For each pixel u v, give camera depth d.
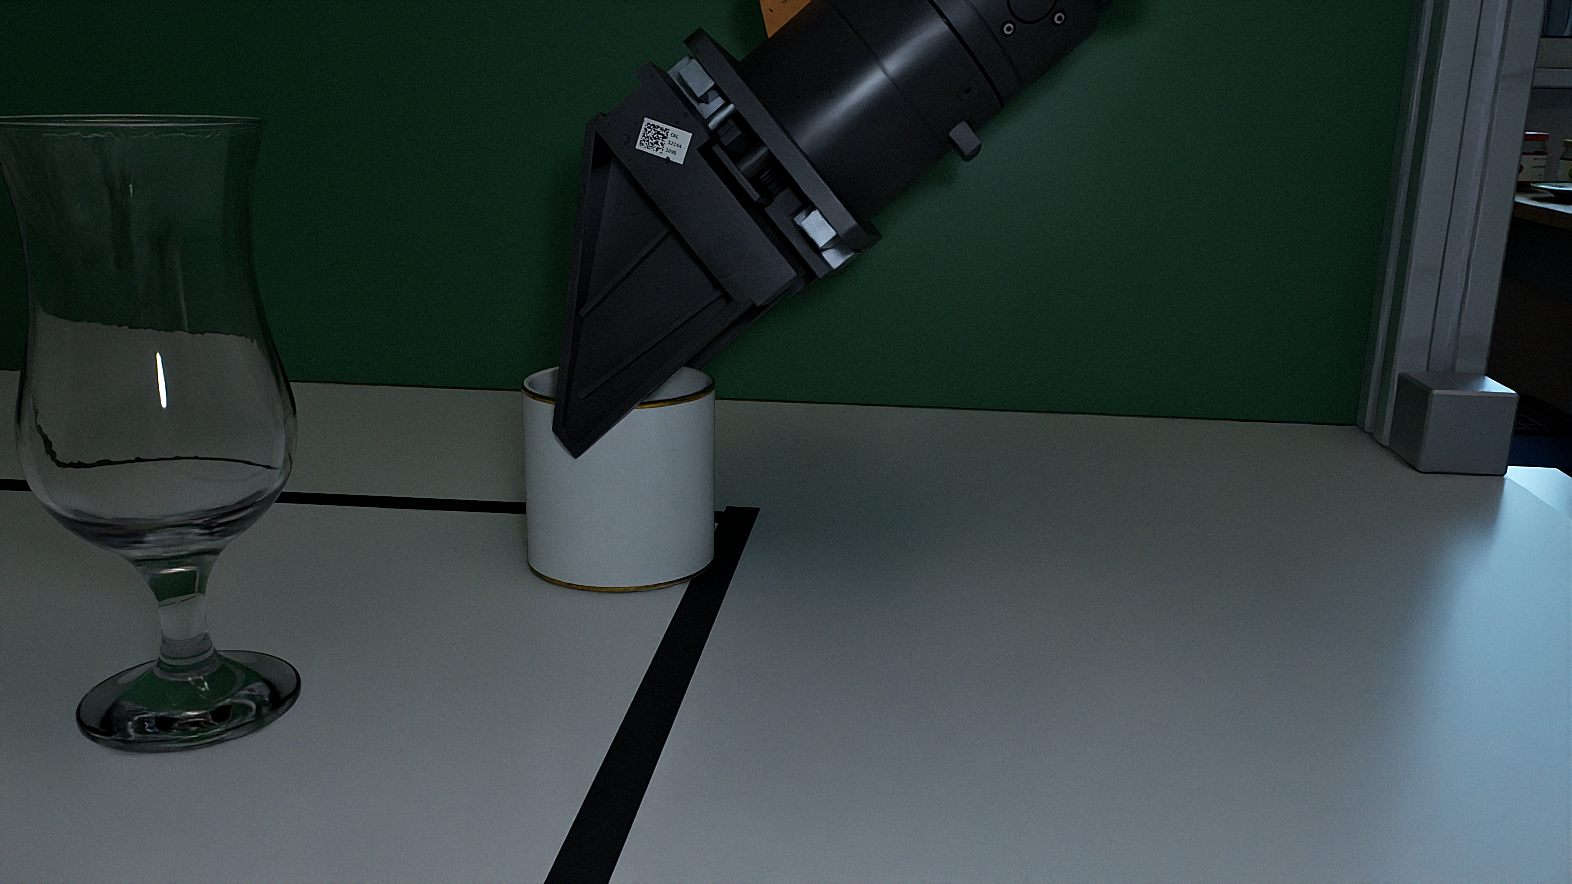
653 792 0.302
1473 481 0.550
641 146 0.360
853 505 0.505
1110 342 0.638
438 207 0.655
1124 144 0.614
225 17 0.642
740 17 0.617
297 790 0.300
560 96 0.635
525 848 0.279
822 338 0.653
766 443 0.588
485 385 0.677
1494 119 0.557
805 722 0.336
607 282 0.389
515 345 0.670
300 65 0.644
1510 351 2.285
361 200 0.658
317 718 0.333
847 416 0.637
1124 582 0.433
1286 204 0.613
